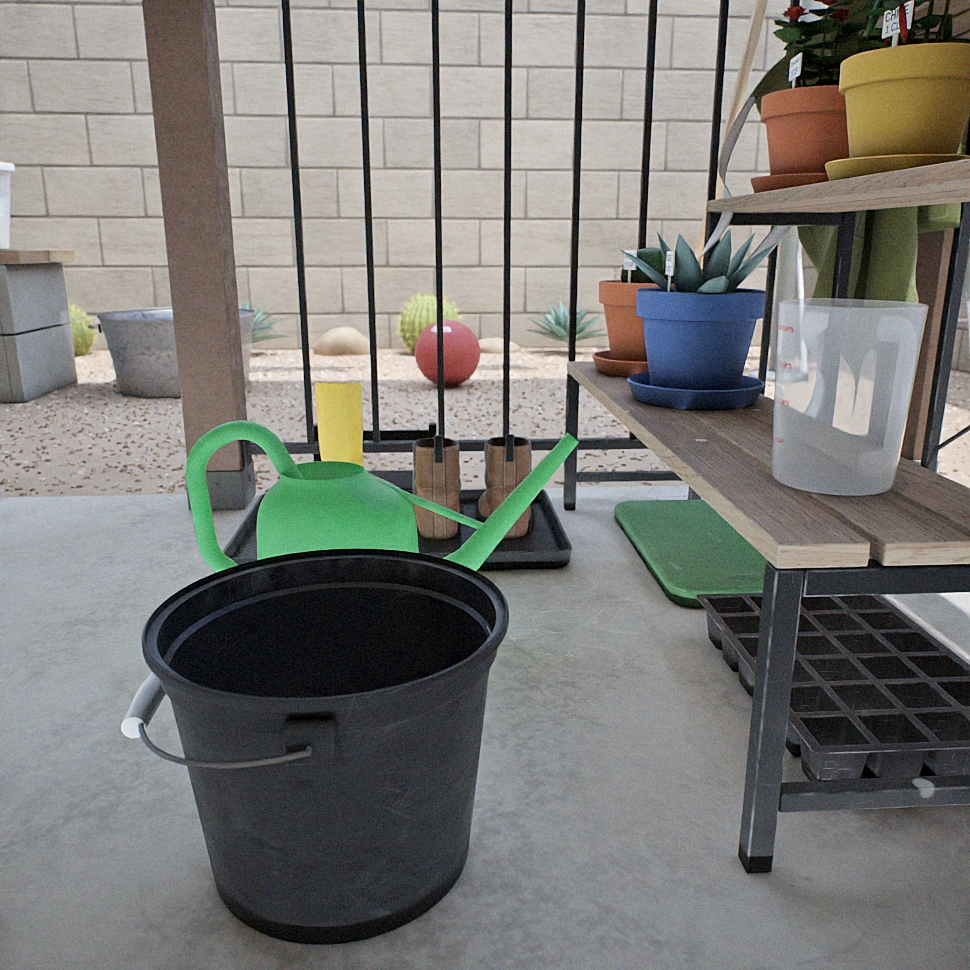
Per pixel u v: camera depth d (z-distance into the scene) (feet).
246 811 1.750
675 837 2.198
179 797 2.353
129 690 2.917
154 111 4.323
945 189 2.697
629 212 12.300
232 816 1.778
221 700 1.610
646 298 3.352
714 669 3.070
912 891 2.016
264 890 1.823
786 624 1.890
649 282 4.107
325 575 2.355
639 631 3.371
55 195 11.708
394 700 1.661
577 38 4.485
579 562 4.103
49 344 8.740
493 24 11.510
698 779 2.437
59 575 3.928
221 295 4.589
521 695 2.890
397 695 1.633
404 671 2.375
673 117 11.992
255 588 2.267
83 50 11.254
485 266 12.372
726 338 3.284
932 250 4.791
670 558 3.898
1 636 3.316
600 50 11.691
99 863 2.101
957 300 4.728
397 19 11.414
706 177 12.244
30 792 2.373
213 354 4.670
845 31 3.971
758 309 3.293
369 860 1.792
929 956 1.831
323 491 3.057
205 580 2.166
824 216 4.553
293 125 4.503
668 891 2.014
